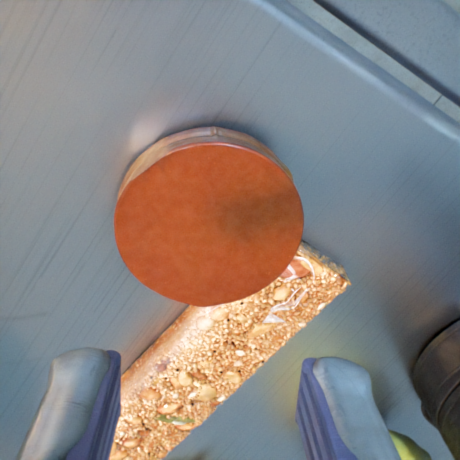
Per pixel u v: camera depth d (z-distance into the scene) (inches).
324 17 38.93
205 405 10.97
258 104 8.22
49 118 7.69
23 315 9.48
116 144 8.11
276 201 8.08
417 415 13.67
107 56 7.39
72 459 3.80
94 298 9.59
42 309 9.49
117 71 7.53
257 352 10.38
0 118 7.56
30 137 7.79
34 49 7.16
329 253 10.14
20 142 7.80
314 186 9.25
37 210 8.44
